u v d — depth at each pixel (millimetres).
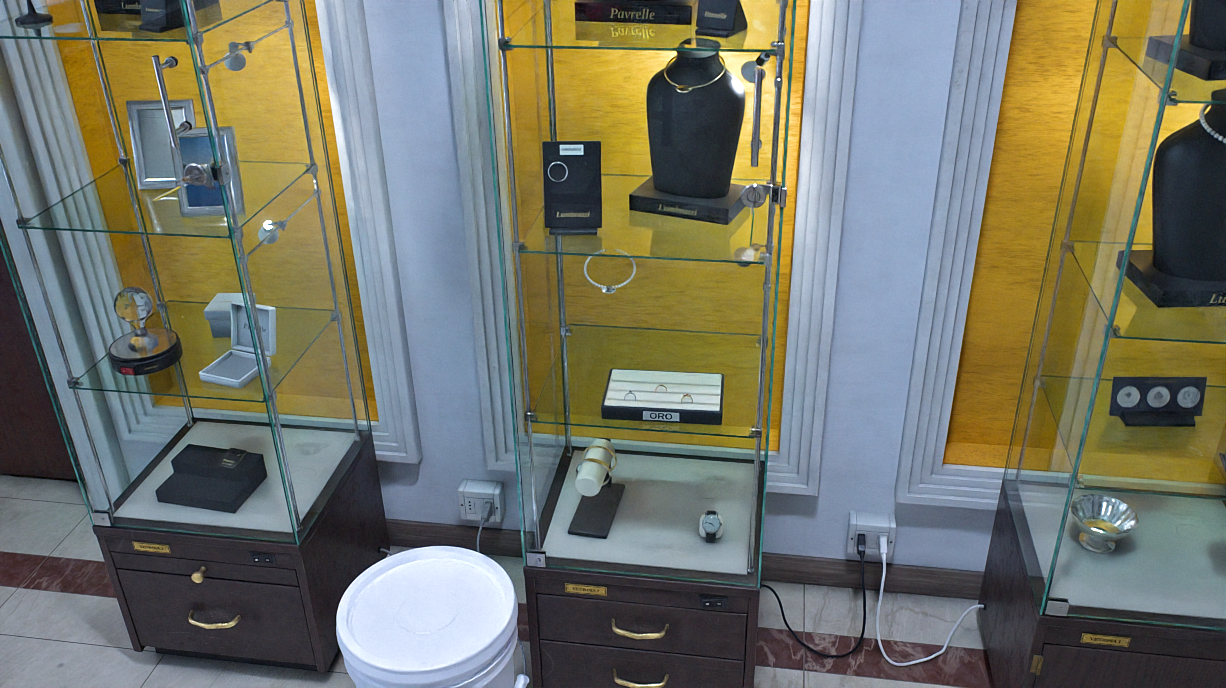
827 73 1817
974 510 2227
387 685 1734
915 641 2223
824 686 2122
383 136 2031
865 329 2064
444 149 2024
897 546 2304
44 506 2695
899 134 1869
